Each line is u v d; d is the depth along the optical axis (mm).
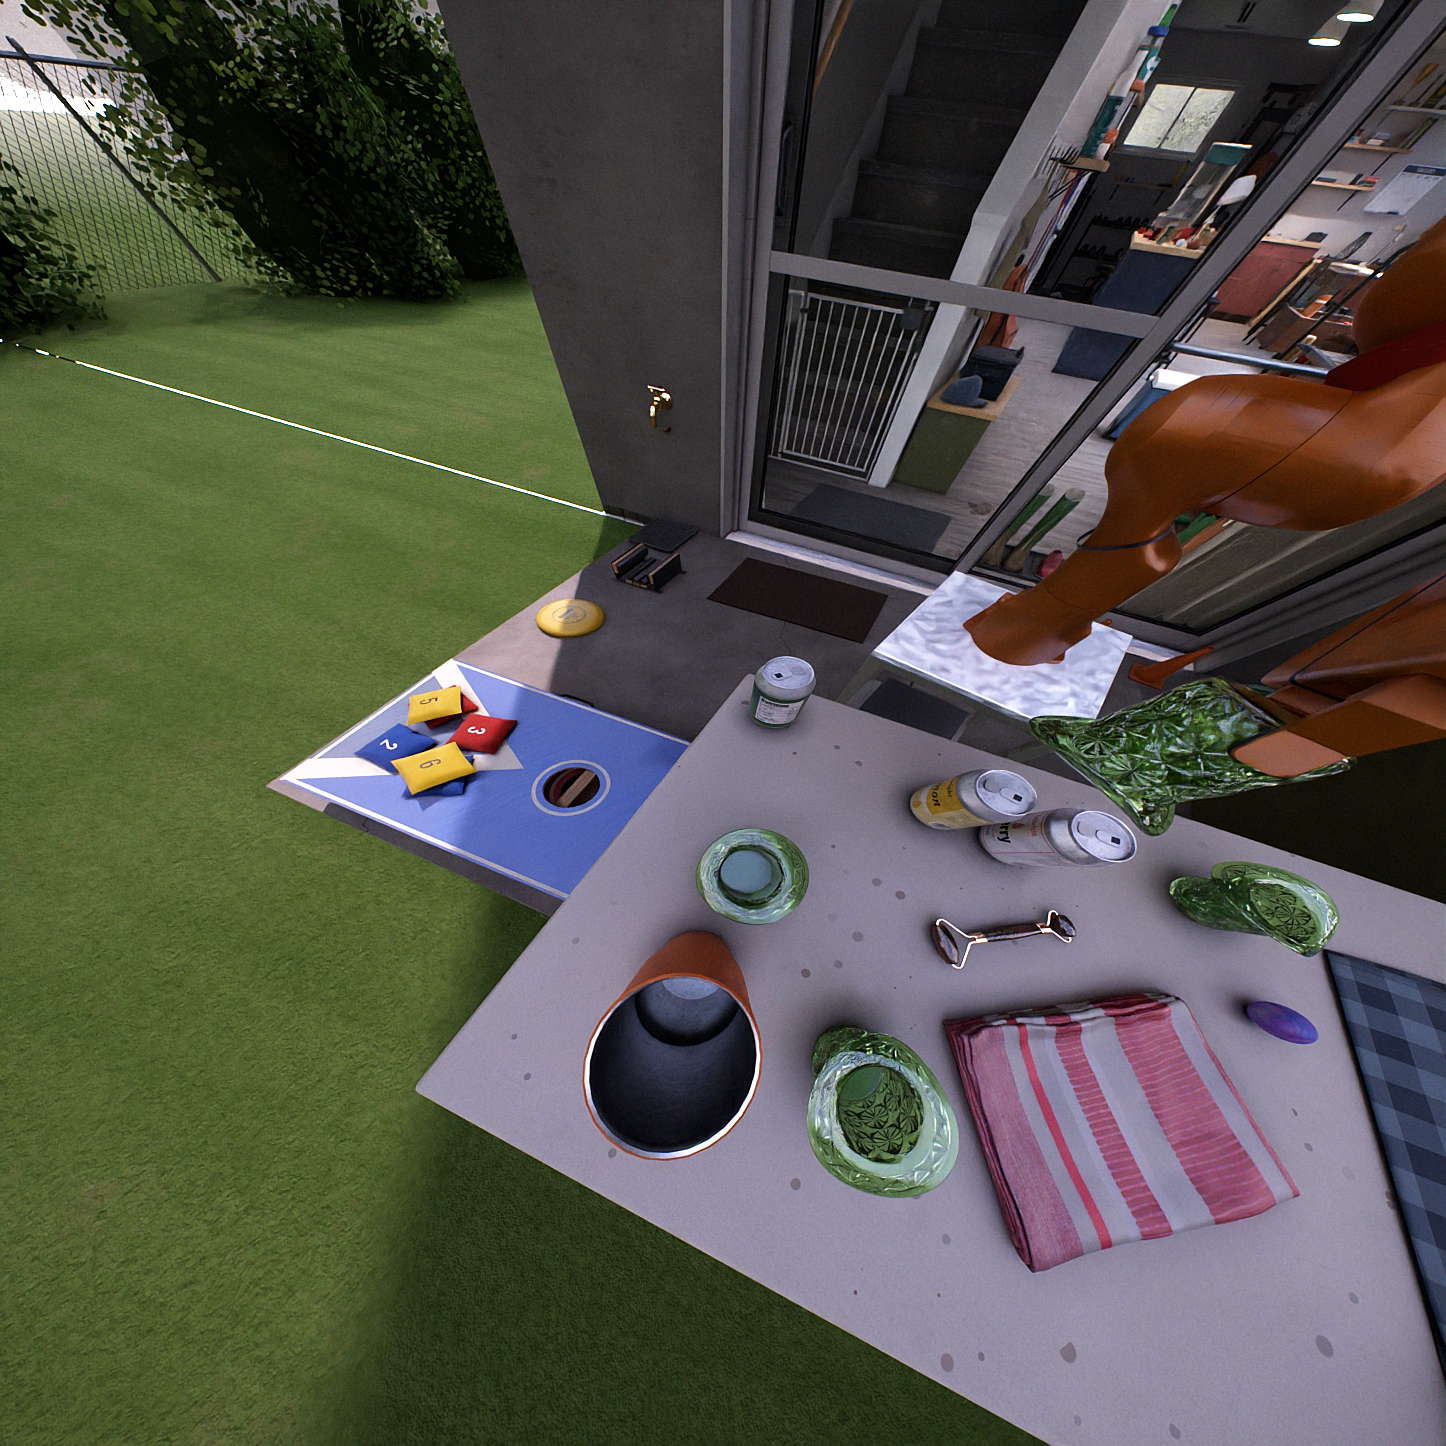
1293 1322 249
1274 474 329
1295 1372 238
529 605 1634
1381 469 304
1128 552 427
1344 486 317
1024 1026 312
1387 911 401
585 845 911
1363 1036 334
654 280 1107
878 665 651
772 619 1596
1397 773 728
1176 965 359
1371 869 689
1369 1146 299
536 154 969
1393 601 174
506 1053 292
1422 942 387
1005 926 367
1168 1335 242
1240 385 313
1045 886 390
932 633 653
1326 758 122
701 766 436
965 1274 250
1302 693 176
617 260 1097
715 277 1054
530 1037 298
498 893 1029
